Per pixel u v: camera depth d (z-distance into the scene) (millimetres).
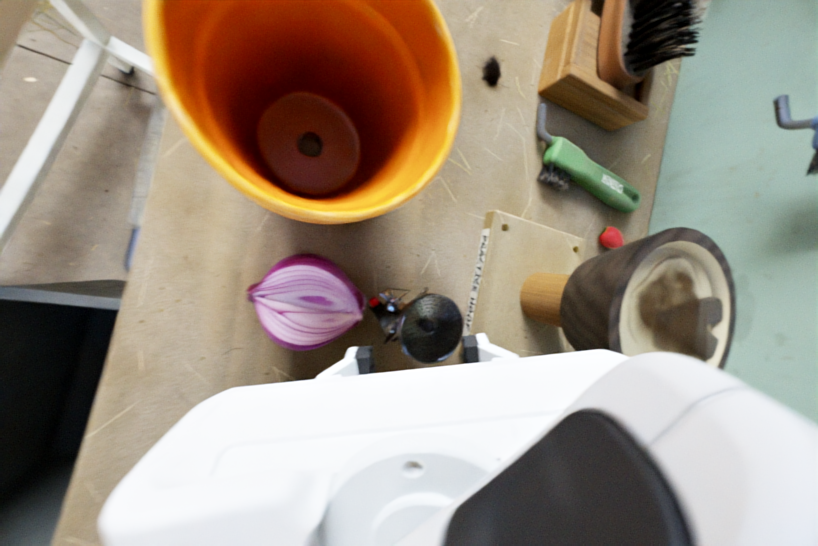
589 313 211
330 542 101
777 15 368
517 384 137
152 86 936
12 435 348
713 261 220
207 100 166
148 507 91
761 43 374
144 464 111
